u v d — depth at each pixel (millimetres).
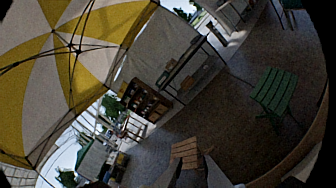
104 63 1975
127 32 1772
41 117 539
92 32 1099
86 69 1639
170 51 1952
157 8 1408
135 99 2358
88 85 1832
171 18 1521
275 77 192
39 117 495
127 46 1963
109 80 2514
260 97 278
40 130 479
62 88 1023
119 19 1285
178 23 1574
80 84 1518
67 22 580
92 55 1492
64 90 1082
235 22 1186
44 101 614
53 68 726
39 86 493
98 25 1072
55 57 711
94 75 1998
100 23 1068
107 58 1939
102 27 1169
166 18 1549
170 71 1772
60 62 848
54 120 854
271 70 221
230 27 1316
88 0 481
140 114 2592
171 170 57
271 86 213
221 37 1374
